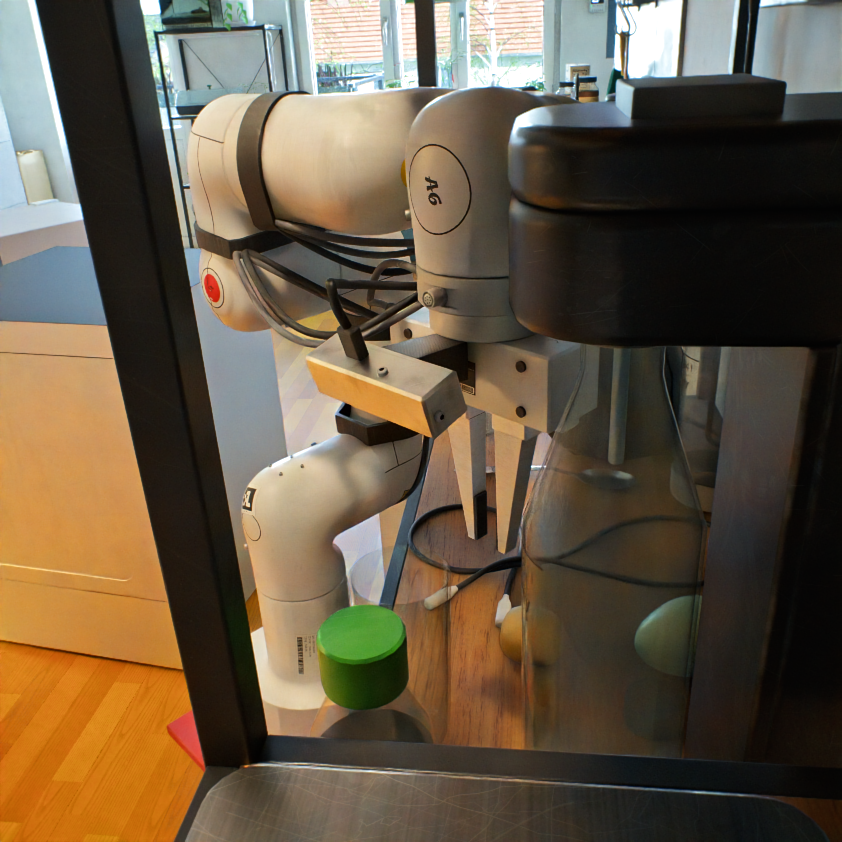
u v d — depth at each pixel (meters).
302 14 4.951
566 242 0.275
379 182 0.452
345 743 0.346
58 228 2.716
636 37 1.988
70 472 1.722
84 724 1.775
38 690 1.878
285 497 0.660
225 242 0.553
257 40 4.981
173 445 0.275
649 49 1.761
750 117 0.267
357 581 2.198
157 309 0.255
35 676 1.921
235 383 1.974
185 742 0.785
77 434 1.673
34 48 5.158
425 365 0.393
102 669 1.931
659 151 0.255
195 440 0.276
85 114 0.232
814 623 0.328
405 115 0.463
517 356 0.421
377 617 0.411
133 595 1.827
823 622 0.327
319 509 0.671
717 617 0.418
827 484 0.302
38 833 1.531
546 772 0.328
